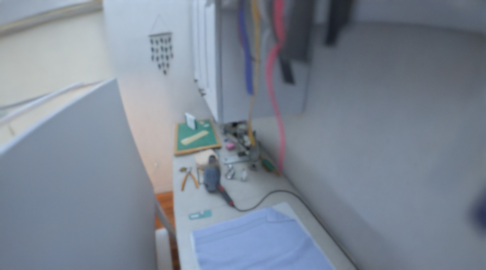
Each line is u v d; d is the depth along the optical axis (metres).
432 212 0.257
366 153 0.447
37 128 0.176
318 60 0.565
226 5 0.361
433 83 0.238
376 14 0.260
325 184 0.646
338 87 0.509
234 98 0.552
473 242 0.157
